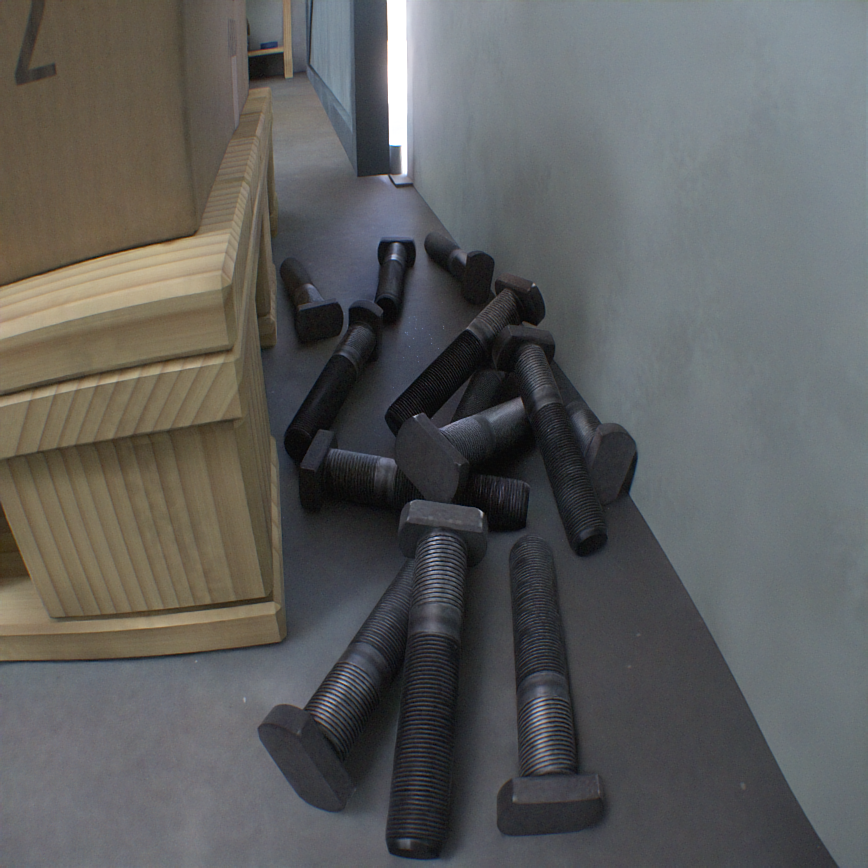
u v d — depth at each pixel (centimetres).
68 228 18.5
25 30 14.7
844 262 14.6
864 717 14.6
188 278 17.2
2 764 18.8
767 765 19.0
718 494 24.0
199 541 21.9
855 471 15.2
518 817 17.8
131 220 19.2
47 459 18.7
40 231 18.2
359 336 40.4
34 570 20.7
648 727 21.5
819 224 15.5
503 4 40.1
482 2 44.5
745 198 19.4
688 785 19.2
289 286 50.8
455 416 34.6
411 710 19.8
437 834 17.2
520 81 40.0
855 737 15.0
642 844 17.7
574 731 21.9
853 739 15.1
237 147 33.9
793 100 15.4
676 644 24.6
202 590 23.1
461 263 51.3
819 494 17.1
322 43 151.9
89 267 18.9
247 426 20.9
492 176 49.4
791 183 16.5
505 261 49.0
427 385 35.6
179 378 18.2
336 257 60.2
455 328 47.8
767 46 16.0
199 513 21.3
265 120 48.2
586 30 29.1
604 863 17.4
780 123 16.3
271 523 26.9
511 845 18.4
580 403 34.4
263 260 42.4
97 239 19.1
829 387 16.2
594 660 24.4
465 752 21.5
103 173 18.0
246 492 21.4
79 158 17.4
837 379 15.8
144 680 23.3
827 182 14.7
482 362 37.3
